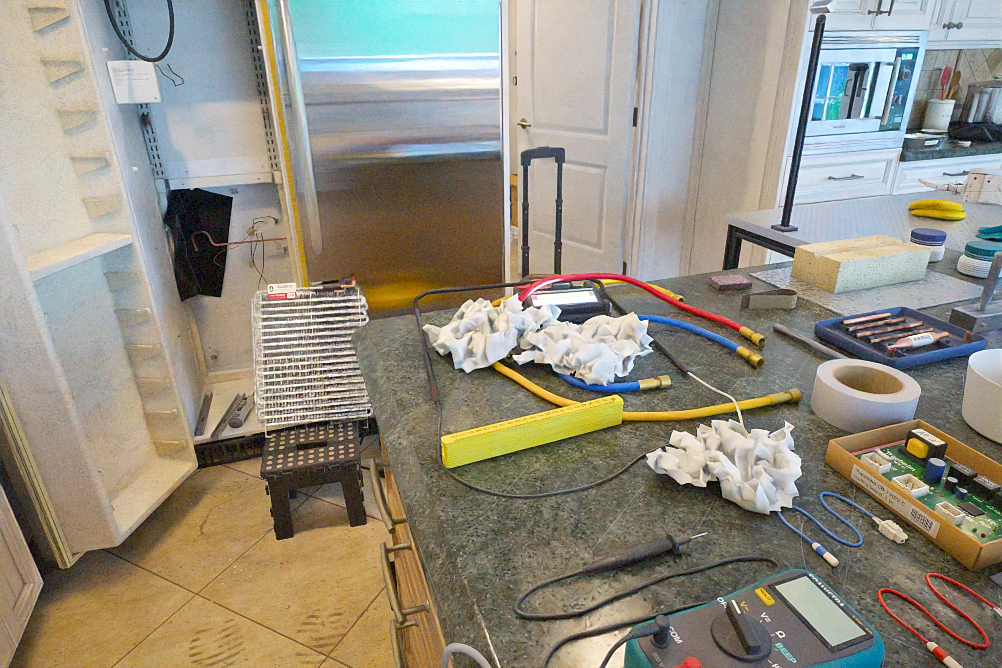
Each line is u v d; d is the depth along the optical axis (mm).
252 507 2032
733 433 697
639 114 3042
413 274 2147
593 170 3369
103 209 1644
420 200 2055
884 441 727
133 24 2029
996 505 617
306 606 1663
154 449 1959
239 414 2261
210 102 2185
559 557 582
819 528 612
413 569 1003
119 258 1707
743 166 2808
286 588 1720
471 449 706
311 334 1992
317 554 1835
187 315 2437
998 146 2937
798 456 677
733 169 2874
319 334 1997
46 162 1528
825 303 1141
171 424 1925
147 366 1846
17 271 1352
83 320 1663
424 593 906
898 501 621
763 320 1082
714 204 3038
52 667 1507
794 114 2517
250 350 2654
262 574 1768
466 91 1969
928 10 2539
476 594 544
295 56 1730
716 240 3065
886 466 668
